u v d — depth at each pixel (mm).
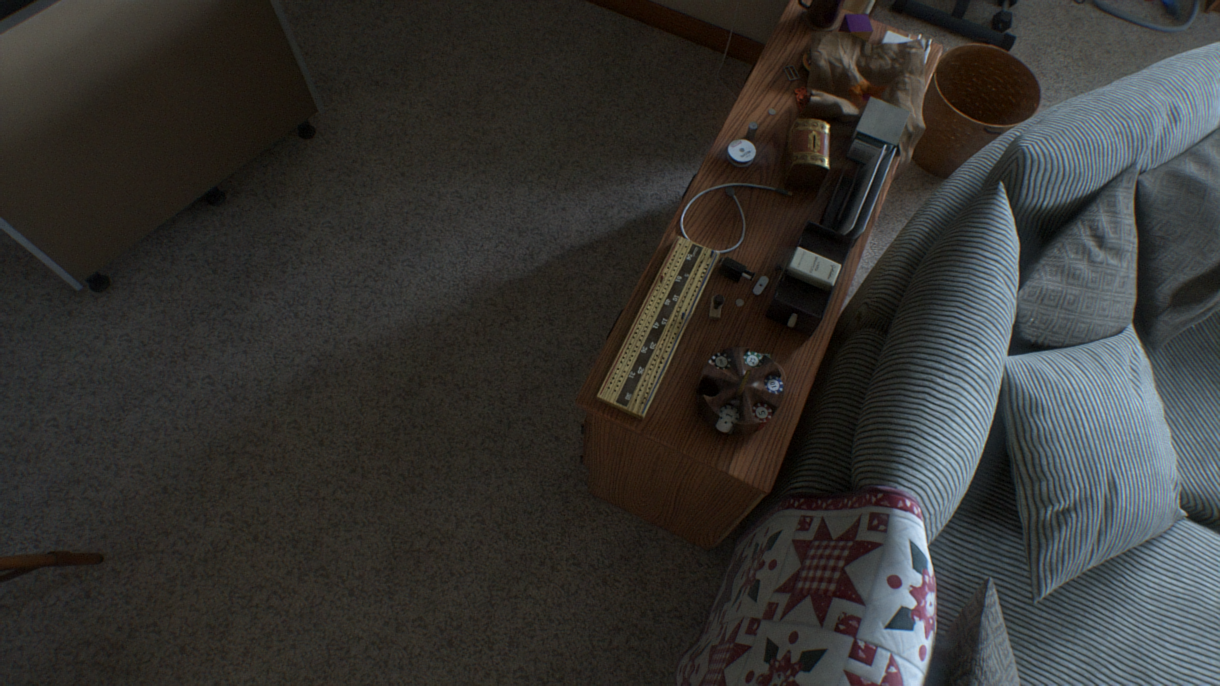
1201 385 1838
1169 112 1664
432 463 2139
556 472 2147
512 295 2382
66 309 2281
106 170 2004
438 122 2660
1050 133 1578
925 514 1330
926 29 2988
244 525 2039
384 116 2659
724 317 1575
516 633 1959
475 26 2866
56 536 2000
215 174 2299
